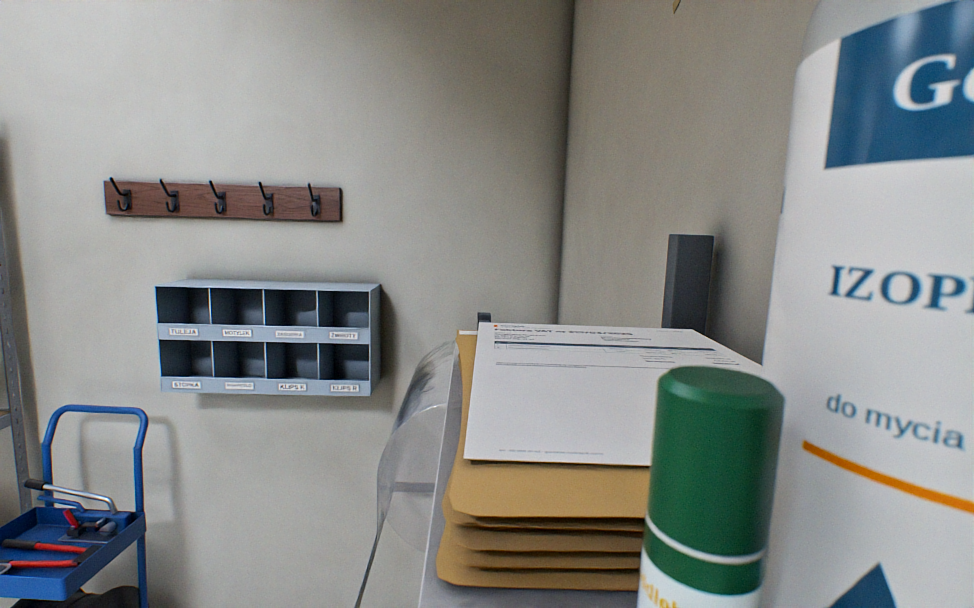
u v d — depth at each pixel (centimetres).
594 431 24.5
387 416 166.6
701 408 10.1
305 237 157.2
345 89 150.8
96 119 150.6
